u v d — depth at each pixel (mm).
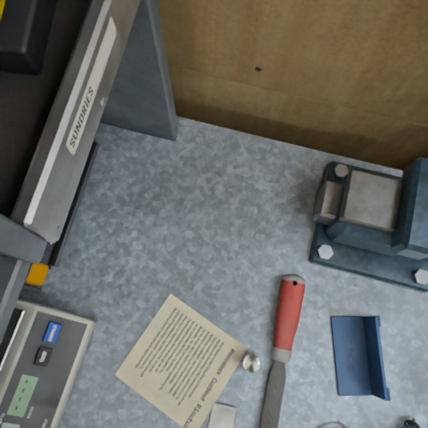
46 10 315
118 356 577
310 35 581
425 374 578
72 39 325
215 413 559
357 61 607
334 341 581
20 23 293
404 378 576
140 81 504
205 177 637
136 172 638
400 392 572
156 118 588
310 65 640
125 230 617
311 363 578
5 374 519
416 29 529
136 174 637
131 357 576
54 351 540
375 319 549
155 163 641
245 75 706
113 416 560
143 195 629
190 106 854
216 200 629
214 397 563
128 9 333
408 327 591
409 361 581
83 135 305
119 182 634
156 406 563
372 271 592
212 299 596
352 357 577
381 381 536
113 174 636
